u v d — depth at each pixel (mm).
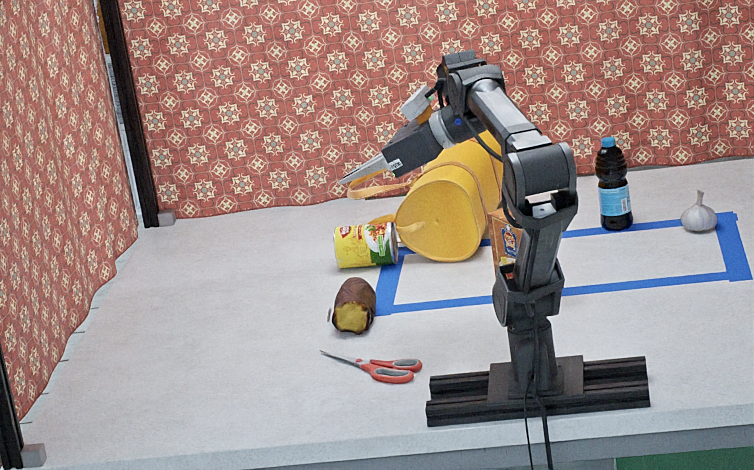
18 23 3205
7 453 2854
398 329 3155
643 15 3647
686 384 2804
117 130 3777
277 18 3696
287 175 3811
